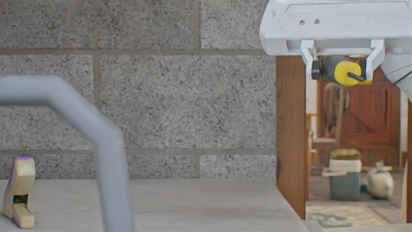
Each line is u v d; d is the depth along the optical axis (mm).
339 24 910
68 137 1759
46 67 1750
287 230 1125
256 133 1769
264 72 1762
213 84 1760
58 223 1181
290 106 1795
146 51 1754
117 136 429
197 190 1514
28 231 1121
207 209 1301
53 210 1294
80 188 1544
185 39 1753
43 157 1760
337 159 6652
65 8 1743
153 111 1761
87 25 1746
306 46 912
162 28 1751
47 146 1759
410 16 891
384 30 887
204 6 1749
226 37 1754
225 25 1752
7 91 425
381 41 889
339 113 7181
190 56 1756
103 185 429
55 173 1763
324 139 7426
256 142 1770
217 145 1768
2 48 1745
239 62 1759
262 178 1775
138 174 1768
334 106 7249
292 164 1803
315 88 9037
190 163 1770
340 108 7179
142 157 1766
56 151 1762
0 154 1758
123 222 429
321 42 920
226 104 1764
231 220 1203
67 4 1742
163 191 1502
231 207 1320
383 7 913
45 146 1759
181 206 1331
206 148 1769
